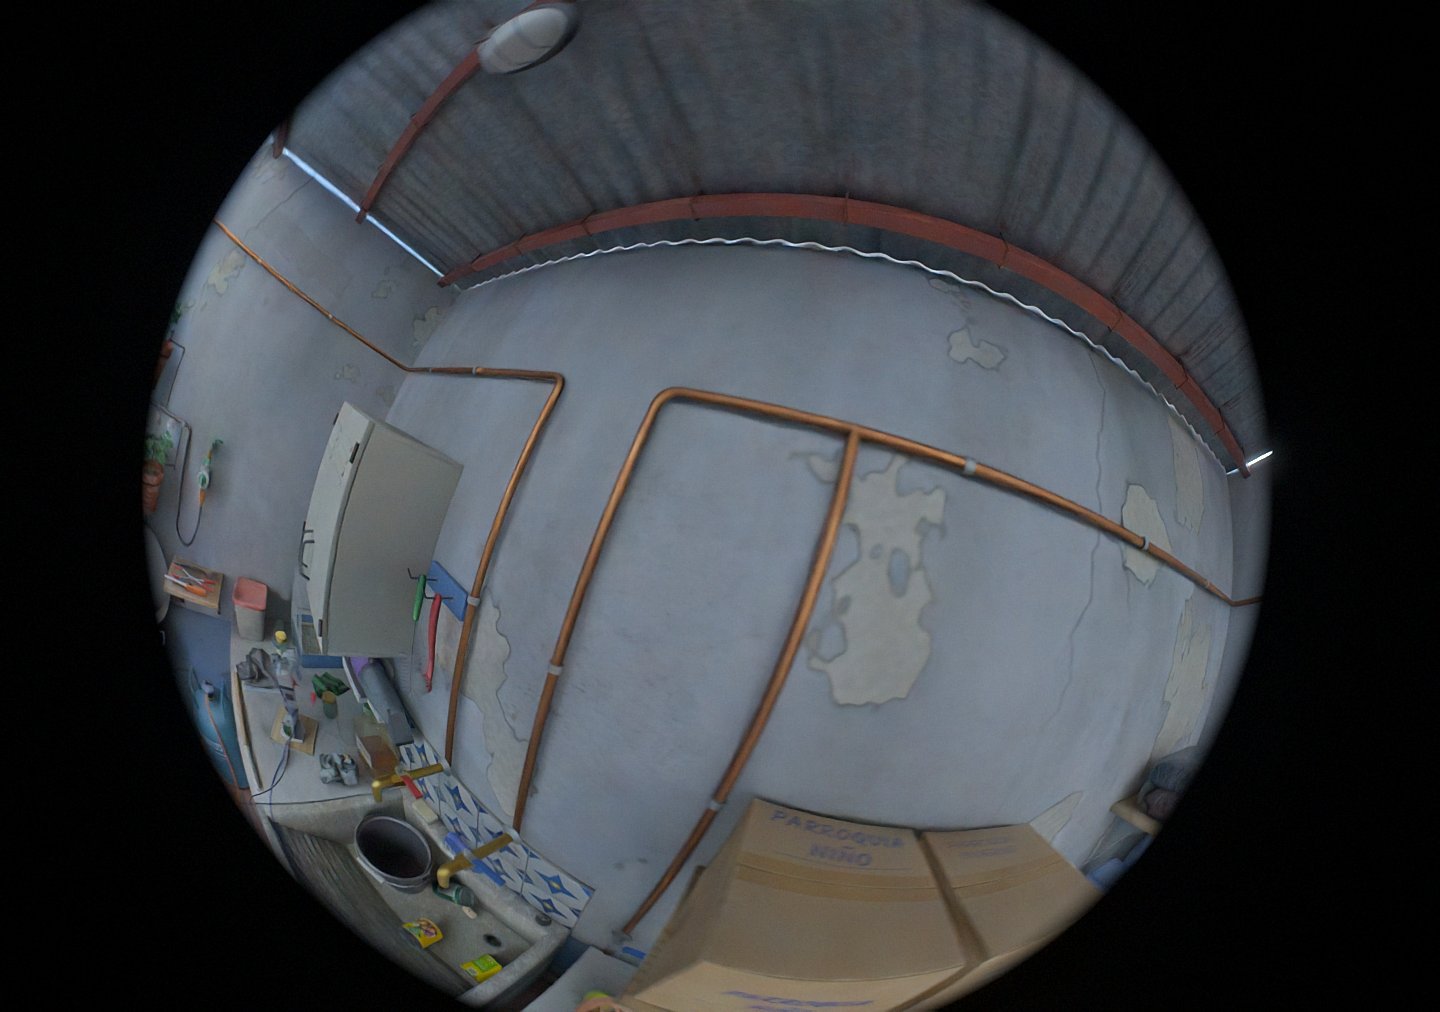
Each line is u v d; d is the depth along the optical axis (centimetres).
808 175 38.6
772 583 39.3
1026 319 38.1
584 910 24.5
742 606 39.4
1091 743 14.5
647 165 43.5
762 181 43.0
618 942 16.7
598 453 51.8
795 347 48.3
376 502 42.1
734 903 11.5
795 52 13.8
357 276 54.9
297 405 49.7
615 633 42.4
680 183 46.9
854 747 30.1
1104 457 27.6
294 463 53.2
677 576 42.6
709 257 60.9
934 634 31.9
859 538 37.9
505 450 58.9
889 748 28.7
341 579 34.8
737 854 18.5
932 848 16.1
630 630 42.0
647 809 32.9
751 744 31.3
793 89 21.4
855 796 27.4
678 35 13.0
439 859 26.2
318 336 49.7
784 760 31.8
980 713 26.2
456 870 15.3
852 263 51.2
